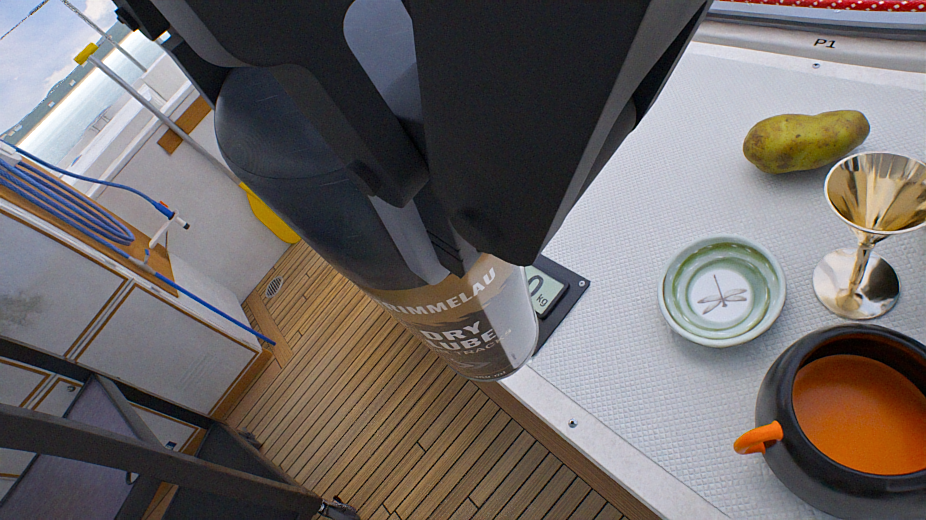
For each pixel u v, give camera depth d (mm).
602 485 1077
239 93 87
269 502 1107
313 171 76
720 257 359
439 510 1230
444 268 95
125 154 1717
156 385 1623
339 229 90
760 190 384
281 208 86
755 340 322
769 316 307
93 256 1334
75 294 1335
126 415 1016
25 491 1084
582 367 378
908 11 372
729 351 327
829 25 450
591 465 1117
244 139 81
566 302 416
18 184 1196
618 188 462
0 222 1146
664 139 467
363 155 51
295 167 76
